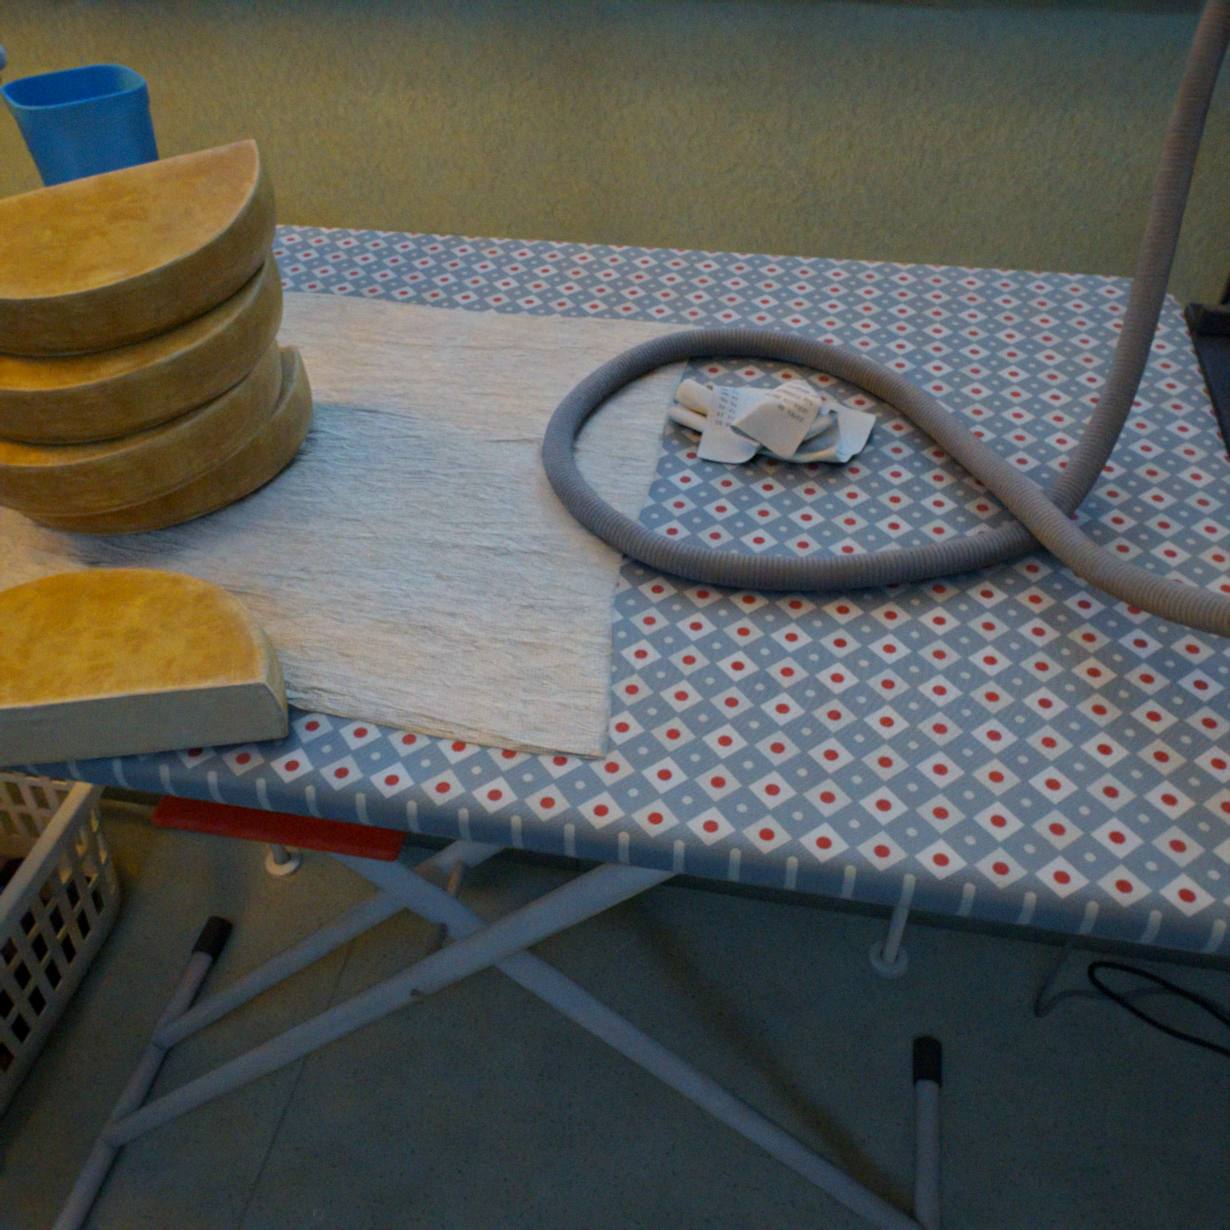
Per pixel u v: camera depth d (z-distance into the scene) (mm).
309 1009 1274
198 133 828
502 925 697
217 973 1309
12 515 476
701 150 764
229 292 427
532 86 757
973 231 766
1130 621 411
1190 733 373
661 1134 1163
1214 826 346
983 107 711
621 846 355
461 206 827
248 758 377
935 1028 1235
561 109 764
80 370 406
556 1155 1151
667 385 532
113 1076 1225
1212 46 429
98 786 1208
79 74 589
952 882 337
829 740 375
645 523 460
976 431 499
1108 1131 1151
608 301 593
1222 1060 1200
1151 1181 1115
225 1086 964
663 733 380
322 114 800
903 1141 1150
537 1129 1170
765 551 445
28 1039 1206
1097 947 1287
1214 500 459
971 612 417
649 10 710
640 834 353
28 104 581
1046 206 745
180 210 417
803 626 414
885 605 421
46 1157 1165
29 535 466
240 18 764
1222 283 757
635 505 467
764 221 790
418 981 758
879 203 765
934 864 340
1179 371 529
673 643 410
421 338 571
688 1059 1219
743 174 770
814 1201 1112
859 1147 1147
